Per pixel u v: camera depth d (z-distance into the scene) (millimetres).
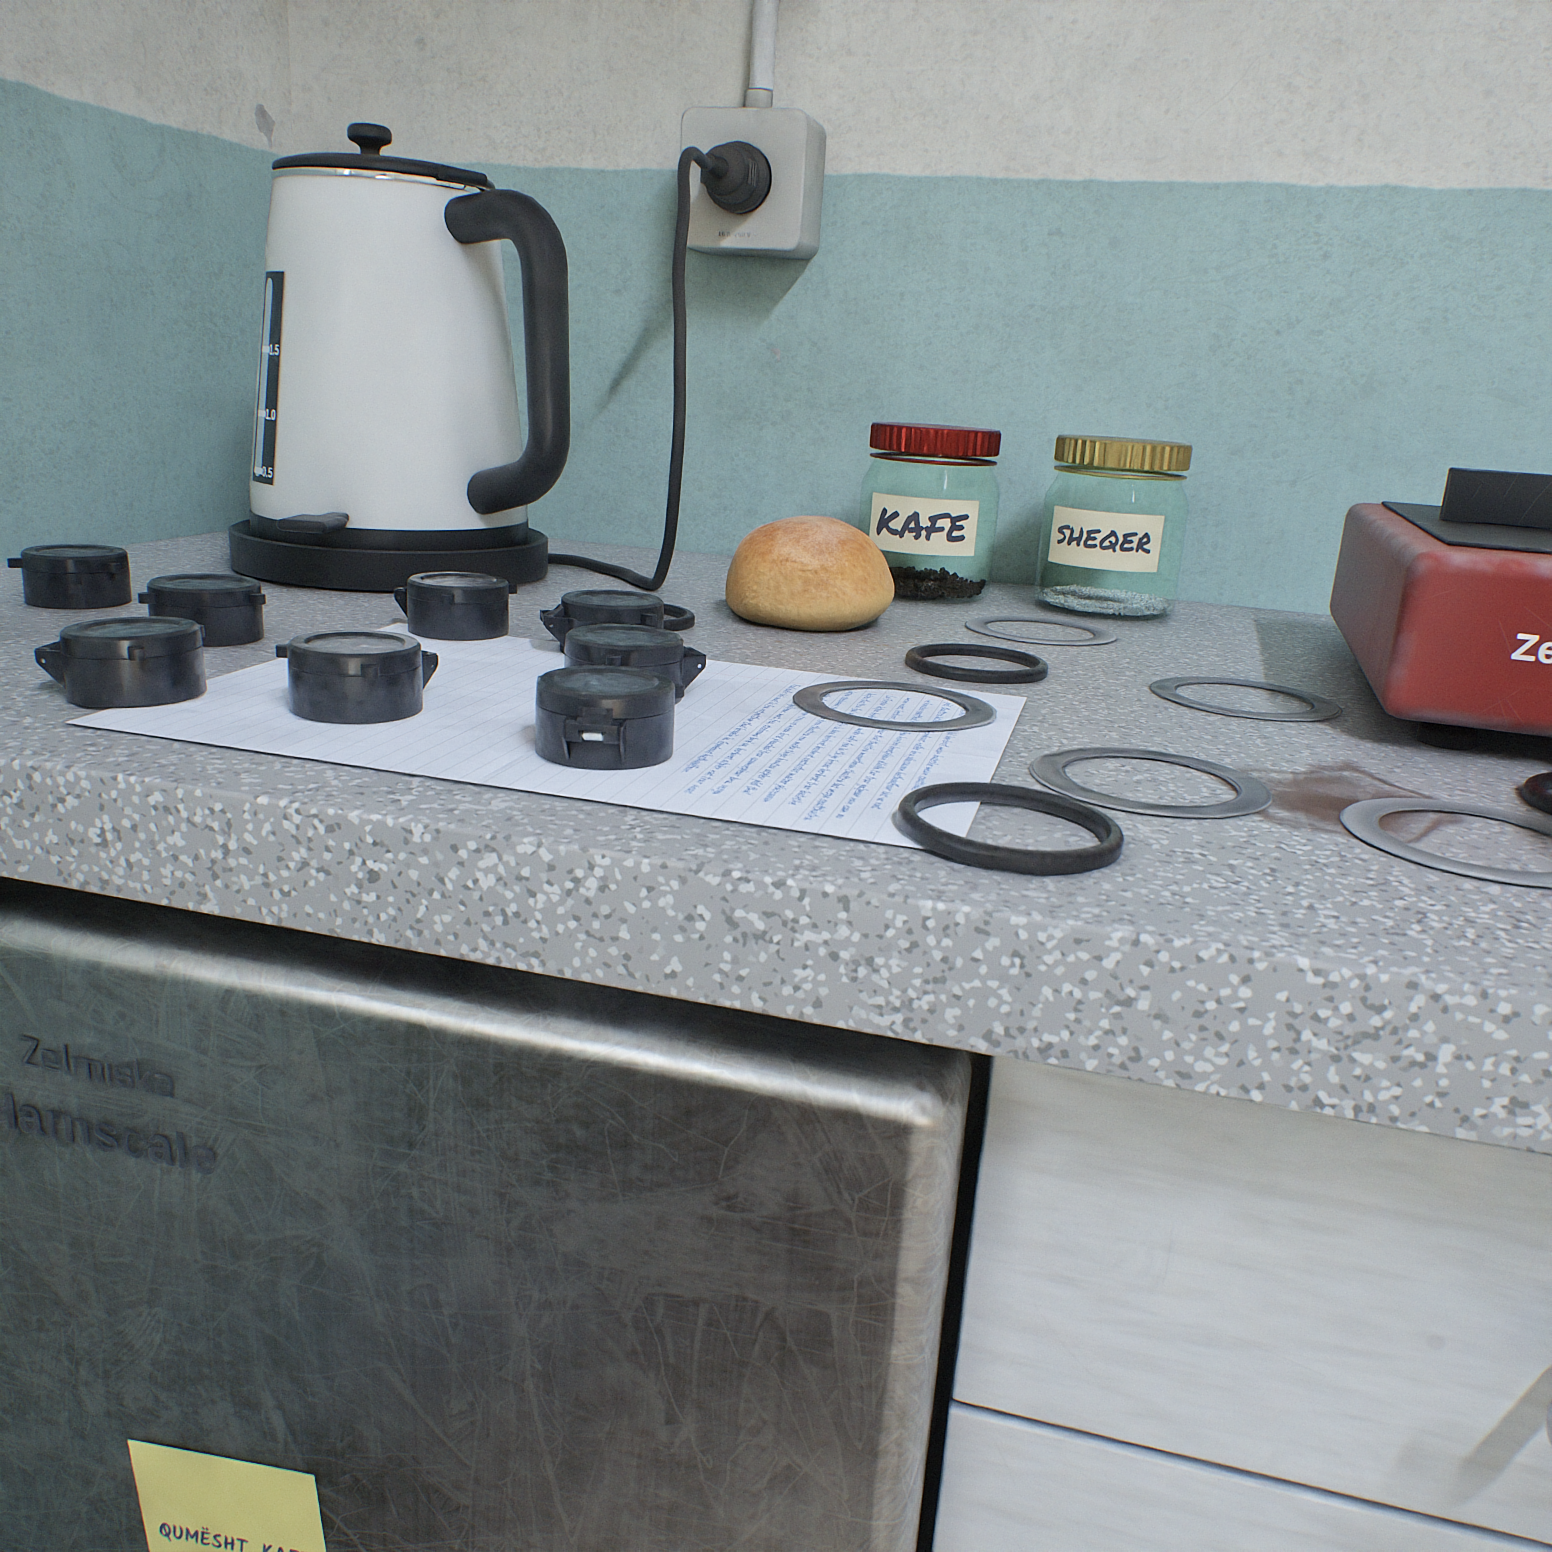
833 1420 394
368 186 690
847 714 517
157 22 824
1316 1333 390
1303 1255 385
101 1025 428
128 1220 448
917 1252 374
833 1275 381
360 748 438
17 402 761
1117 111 821
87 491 820
